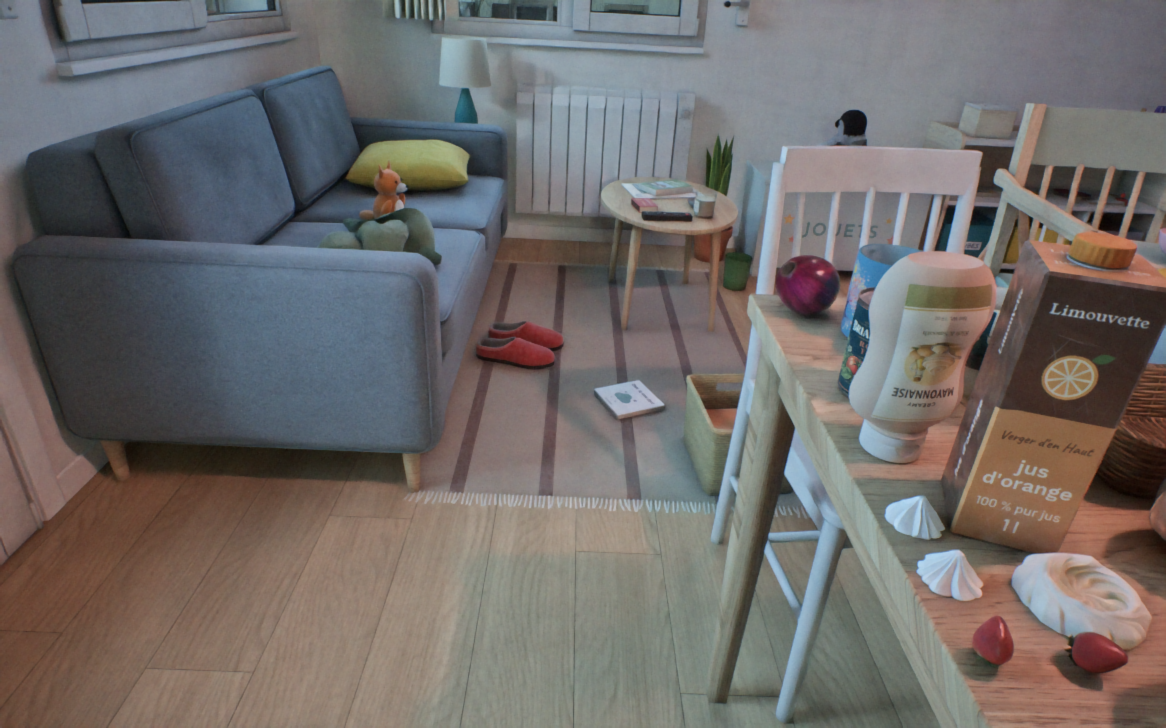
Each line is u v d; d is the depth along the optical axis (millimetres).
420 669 1268
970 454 518
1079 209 3061
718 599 1449
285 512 1621
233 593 1402
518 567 1503
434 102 3191
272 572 1457
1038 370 460
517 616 1385
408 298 1417
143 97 1856
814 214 3011
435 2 2951
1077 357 449
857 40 3067
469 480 1750
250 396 1523
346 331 1447
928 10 3013
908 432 600
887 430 602
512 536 1587
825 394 713
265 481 1717
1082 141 1533
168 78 1965
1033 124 1510
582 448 1895
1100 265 441
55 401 1580
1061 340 448
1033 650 437
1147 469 563
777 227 1254
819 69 3121
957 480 538
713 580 1496
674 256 3340
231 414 1544
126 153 1427
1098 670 413
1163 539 537
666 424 2020
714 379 1885
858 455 619
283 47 2718
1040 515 500
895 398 576
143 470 1731
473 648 1314
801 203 1261
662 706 1224
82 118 1630
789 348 803
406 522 1611
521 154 3196
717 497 1736
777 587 1486
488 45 3082
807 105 3191
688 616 1405
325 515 1619
